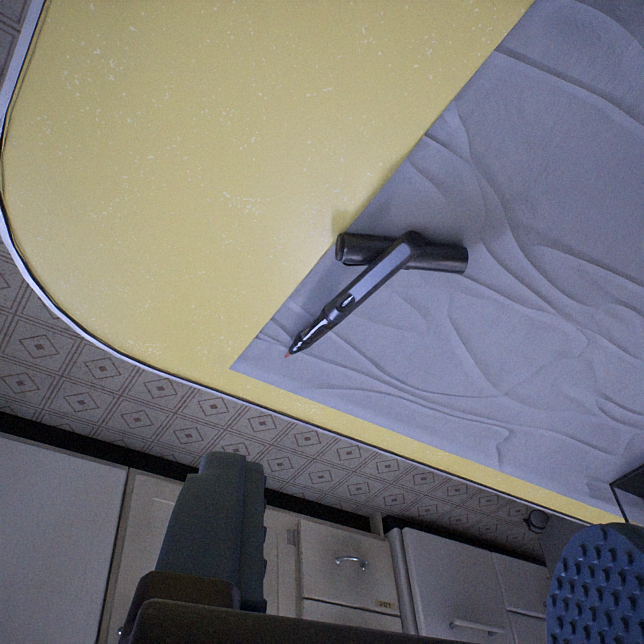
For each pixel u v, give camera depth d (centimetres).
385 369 39.4
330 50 25.0
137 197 29.1
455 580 196.8
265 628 5.5
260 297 34.3
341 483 194.7
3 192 28.4
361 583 180.9
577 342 38.7
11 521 133.7
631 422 45.9
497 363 39.8
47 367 146.7
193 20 23.8
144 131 26.8
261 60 25.1
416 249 28.3
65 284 32.5
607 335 38.5
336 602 171.9
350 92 26.3
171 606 5.4
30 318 135.3
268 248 31.9
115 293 33.2
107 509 148.5
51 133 26.6
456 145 28.4
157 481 161.5
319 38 24.6
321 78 25.8
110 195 29.0
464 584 198.1
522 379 41.2
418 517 214.8
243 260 32.3
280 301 34.6
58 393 153.7
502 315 36.5
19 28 93.5
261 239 31.4
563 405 43.7
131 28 23.8
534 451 47.8
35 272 31.8
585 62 26.1
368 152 28.4
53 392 153.3
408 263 31.1
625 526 11.9
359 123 27.4
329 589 172.8
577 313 36.8
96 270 32.0
